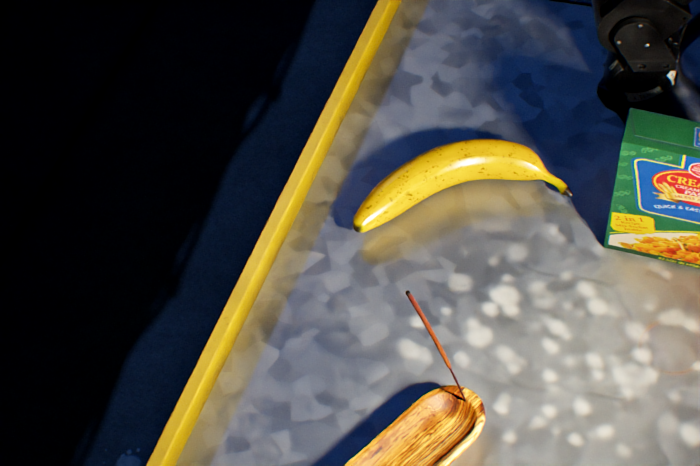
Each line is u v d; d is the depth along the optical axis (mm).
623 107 1554
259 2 2950
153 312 2558
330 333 1406
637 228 1426
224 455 1336
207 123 2783
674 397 1366
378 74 1579
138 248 2631
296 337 1404
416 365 1387
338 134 1535
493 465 1330
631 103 1541
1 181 2712
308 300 1426
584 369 1383
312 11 2936
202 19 2926
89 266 2610
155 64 2863
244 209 2676
